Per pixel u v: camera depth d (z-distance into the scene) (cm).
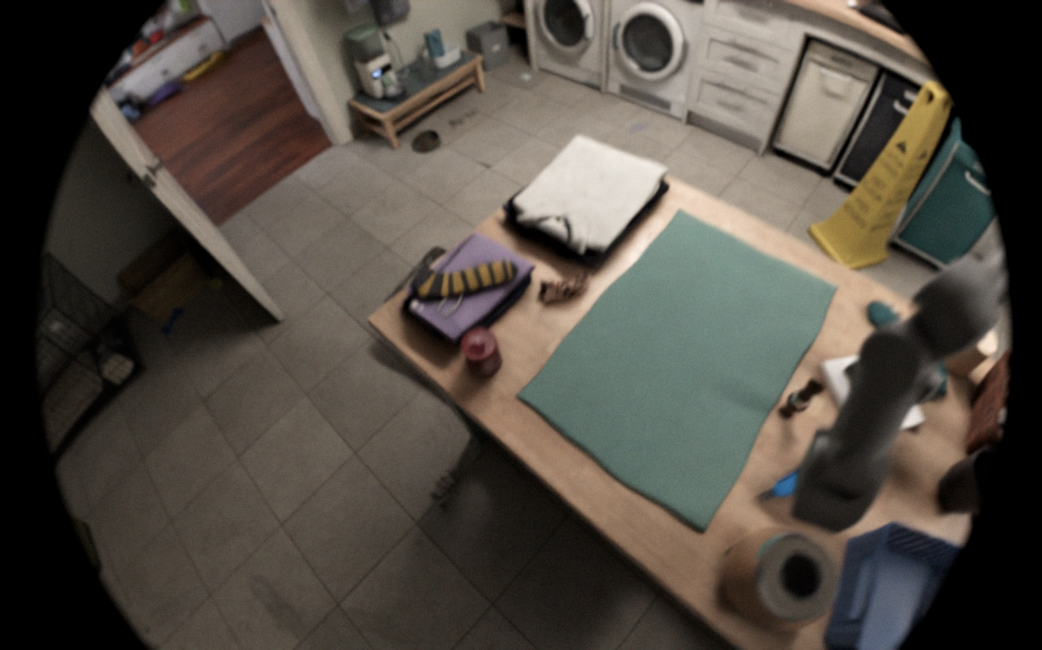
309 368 197.1
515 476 162.5
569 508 154.6
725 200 225.1
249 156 298.8
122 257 217.5
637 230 101.0
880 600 56.8
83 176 178.0
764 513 67.0
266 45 415.8
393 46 274.3
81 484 175.8
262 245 245.1
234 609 144.9
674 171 240.4
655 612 134.2
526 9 276.2
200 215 211.5
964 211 155.7
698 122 257.5
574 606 137.9
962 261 32.8
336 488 166.6
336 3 230.3
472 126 282.8
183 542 159.4
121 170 193.9
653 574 64.5
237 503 166.6
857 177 209.6
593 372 82.9
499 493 159.8
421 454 170.6
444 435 173.7
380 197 254.5
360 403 185.1
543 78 306.5
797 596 50.9
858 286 87.0
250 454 177.5
